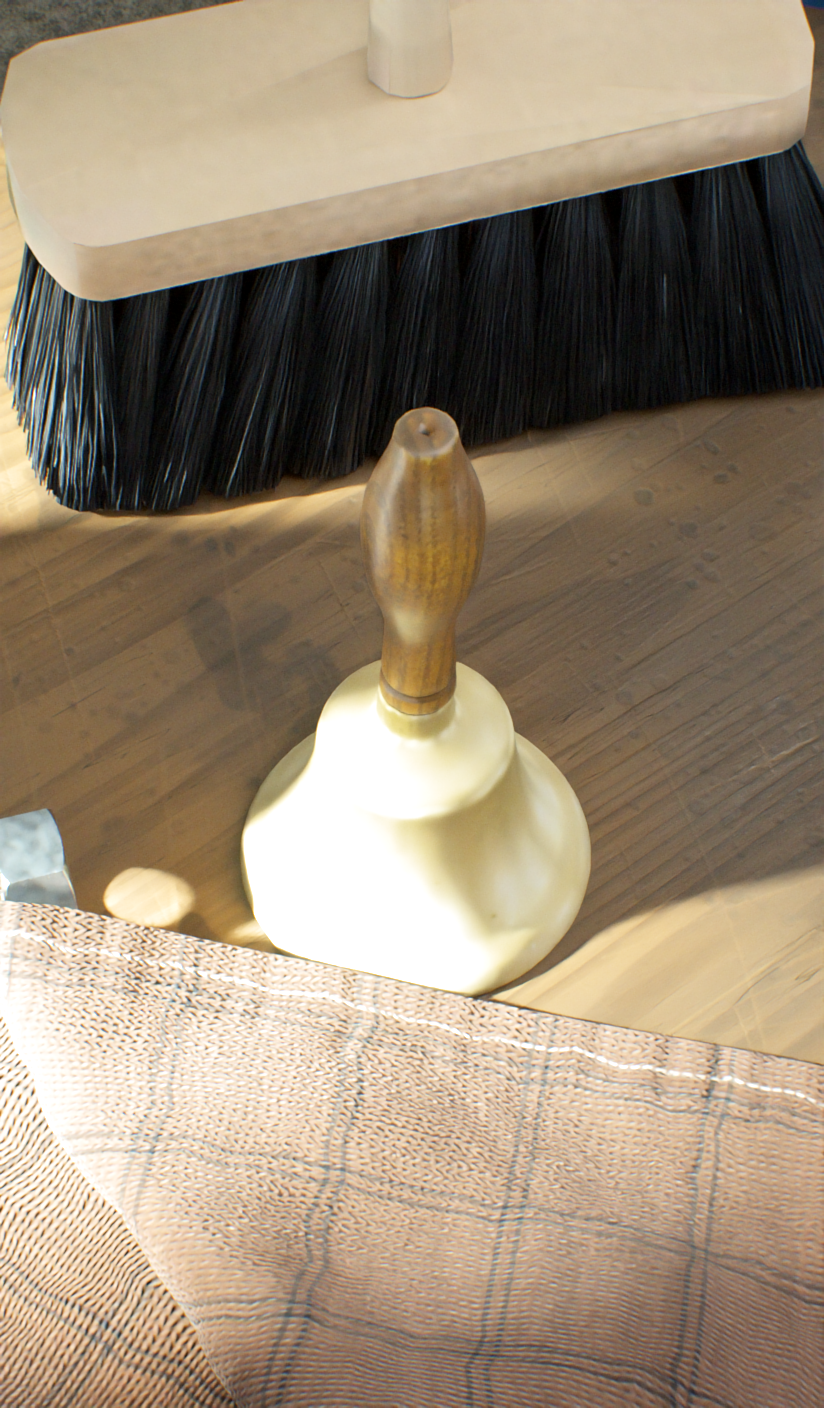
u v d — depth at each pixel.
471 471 0.650
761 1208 0.716
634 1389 0.668
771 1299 0.699
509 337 0.816
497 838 0.735
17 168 0.765
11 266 0.875
